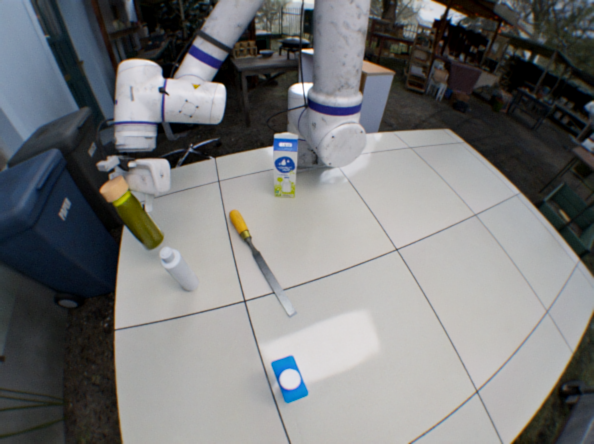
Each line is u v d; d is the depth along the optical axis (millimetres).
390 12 5558
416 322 505
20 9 672
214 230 679
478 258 624
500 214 762
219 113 453
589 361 763
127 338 453
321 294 561
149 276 569
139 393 374
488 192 851
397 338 482
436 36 3266
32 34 847
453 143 1118
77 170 1011
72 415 685
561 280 544
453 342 462
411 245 659
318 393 408
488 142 2727
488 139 2802
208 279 577
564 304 481
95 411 733
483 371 401
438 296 548
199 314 515
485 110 3869
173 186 803
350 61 434
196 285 549
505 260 615
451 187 851
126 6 2867
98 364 897
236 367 440
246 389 410
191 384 406
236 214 672
